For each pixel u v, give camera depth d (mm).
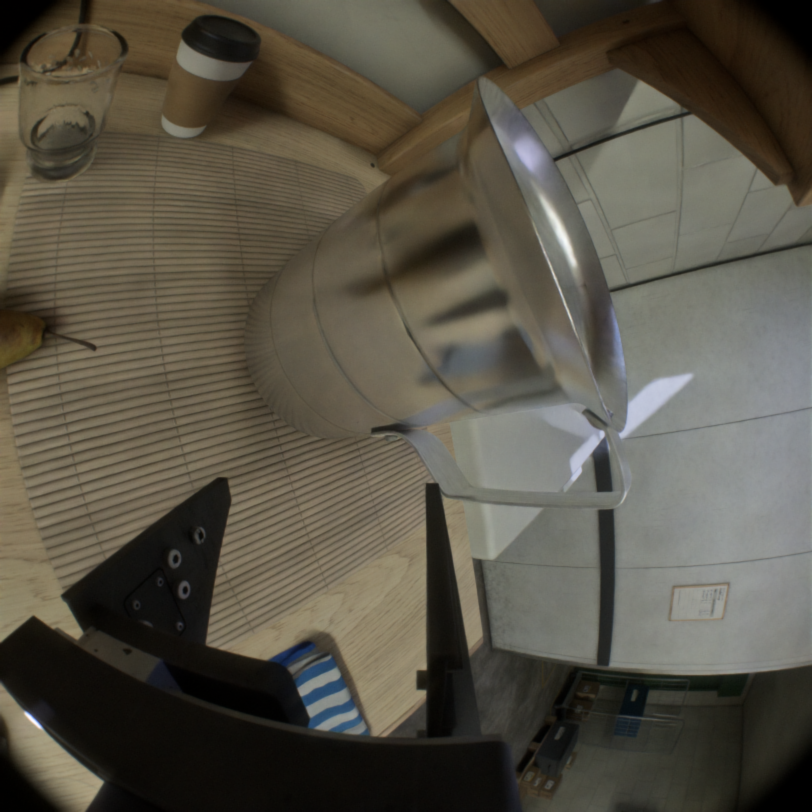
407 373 153
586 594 1553
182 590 79
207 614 92
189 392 199
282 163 276
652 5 118
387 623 291
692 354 1156
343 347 162
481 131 83
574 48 196
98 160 141
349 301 149
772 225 604
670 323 1209
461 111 300
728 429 1061
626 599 1394
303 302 172
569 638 1612
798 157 93
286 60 206
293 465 251
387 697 269
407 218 121
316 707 205
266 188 260
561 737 2314
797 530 786
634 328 1329
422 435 217
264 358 211
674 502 1246
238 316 233
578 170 510
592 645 1510
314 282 165
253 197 250
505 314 112
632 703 2421
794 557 778
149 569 70
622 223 725
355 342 156
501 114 136
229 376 223
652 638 1268
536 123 384
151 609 66
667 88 164
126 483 158
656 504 1308
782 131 95
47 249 122
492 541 533
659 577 1280
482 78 97
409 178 125
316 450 269
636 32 147
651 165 460
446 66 275
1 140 71
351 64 257
